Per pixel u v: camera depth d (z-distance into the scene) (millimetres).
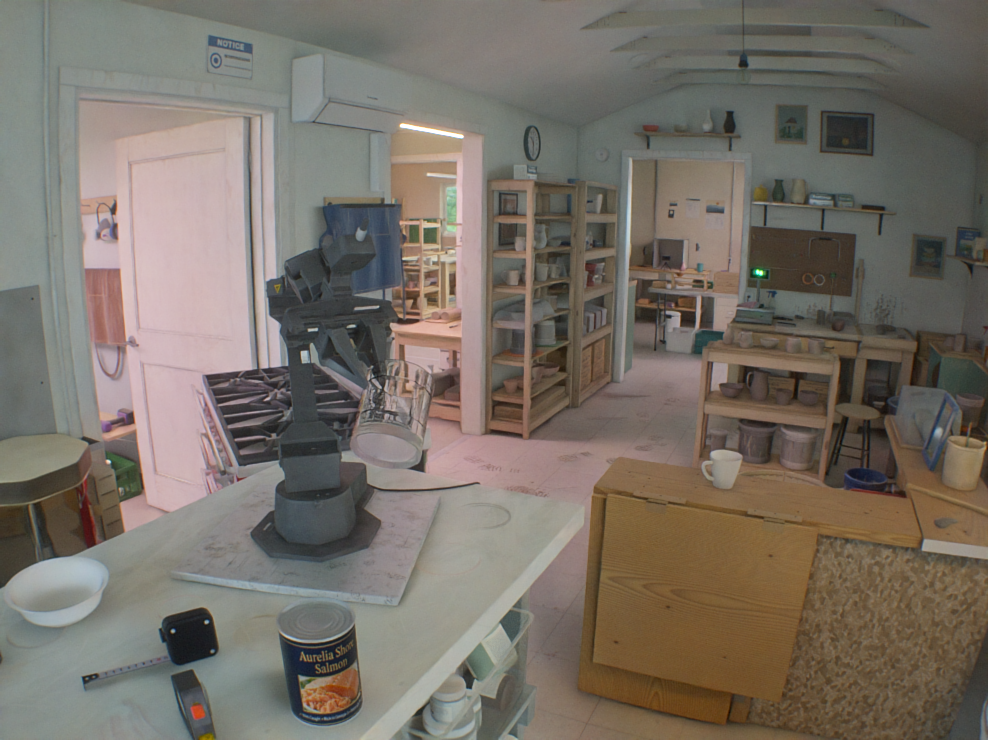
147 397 3438
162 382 3357
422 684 776
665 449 4718
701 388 4169
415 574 1017
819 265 5474
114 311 3487
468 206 4633
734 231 9729
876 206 4985
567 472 4304
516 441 4874
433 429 5117
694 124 5696
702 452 4363
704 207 9845
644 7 3665
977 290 4590
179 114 3104
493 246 4836
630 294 6797
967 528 1702
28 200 1810
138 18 2041
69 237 1959
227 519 1143
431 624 888
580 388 5701
